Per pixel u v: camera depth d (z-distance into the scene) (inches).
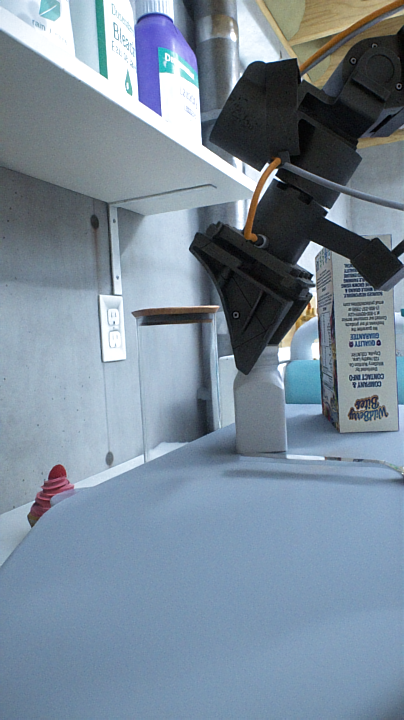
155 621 8.17
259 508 13.15
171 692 6.51
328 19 79.03
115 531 12.12
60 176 31.01
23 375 29.87
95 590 9.30
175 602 8.72
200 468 17.45
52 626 8.19
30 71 18.93
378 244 15.53
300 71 18.57
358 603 8.37
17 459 29.26
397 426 21.73
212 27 48.35
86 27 26.16
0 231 28.69
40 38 17.92
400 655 6.99
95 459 35.50
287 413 28.09
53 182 32.09
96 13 26.20
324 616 8.05
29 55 17.89
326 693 6.34
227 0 48.53
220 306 49.65
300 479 15.51
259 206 18.42
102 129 24.47
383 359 21.66
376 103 16.80
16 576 10.04
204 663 7.05
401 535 10.98
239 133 17.17
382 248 15.50
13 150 26.48
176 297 46.56
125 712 6.21
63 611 8.63
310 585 9.05
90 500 14.59
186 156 28.77
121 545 11.27
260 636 7.61
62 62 18.91
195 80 35.08
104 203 37.37
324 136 17.05
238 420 19.01
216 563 10.12
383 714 6.19
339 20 78.40
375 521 11.85
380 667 6.77
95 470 35.46
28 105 21.61
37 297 31.07
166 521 12.59
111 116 23.11
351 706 6.14
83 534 12.04
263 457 16.35
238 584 9.23
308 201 17.76
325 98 17.24
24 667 7.19
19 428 29.47
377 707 6.19
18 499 29.23
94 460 35.40
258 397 18.92
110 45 26.66
